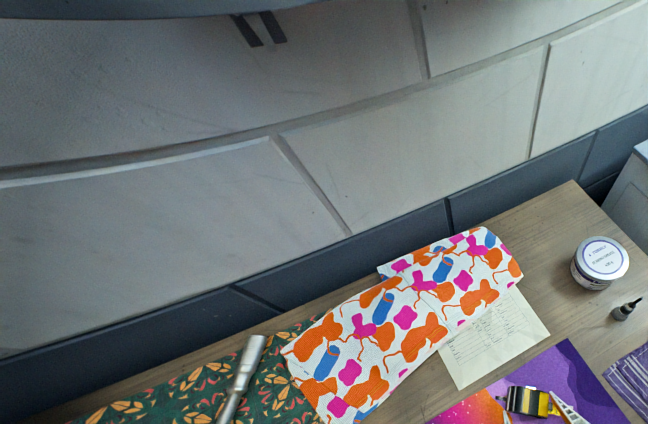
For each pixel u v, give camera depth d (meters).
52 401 0.523
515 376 0.521
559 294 0.595
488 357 0.537
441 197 0.566
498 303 0.583
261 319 0.584
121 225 0.356
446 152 0.483
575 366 0.531
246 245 0.438
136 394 0.509
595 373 0.529
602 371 0.531
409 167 0.468
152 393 0.510
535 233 0.658
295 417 0.492
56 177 0.311
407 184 0.494
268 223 0.426
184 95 0.295
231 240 0.422
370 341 0.518
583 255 0.570
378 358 0.513
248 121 0.327
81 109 0.283
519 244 0.645
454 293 0.563
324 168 0.401
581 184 0.819
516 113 0.496
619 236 0.658
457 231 0.682
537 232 0.660
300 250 0.491
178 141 0.317
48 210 0.326
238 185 0.370
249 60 0.294
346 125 0.373
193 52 0.279
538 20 0.401
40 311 0.401
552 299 0.590
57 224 0.337
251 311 0.553
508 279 0.602
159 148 0.319
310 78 0.322
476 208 0.649
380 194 0.482
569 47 0.456
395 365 0.505
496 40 0.390
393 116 0.393
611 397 0.509
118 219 0.351
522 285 0.602
